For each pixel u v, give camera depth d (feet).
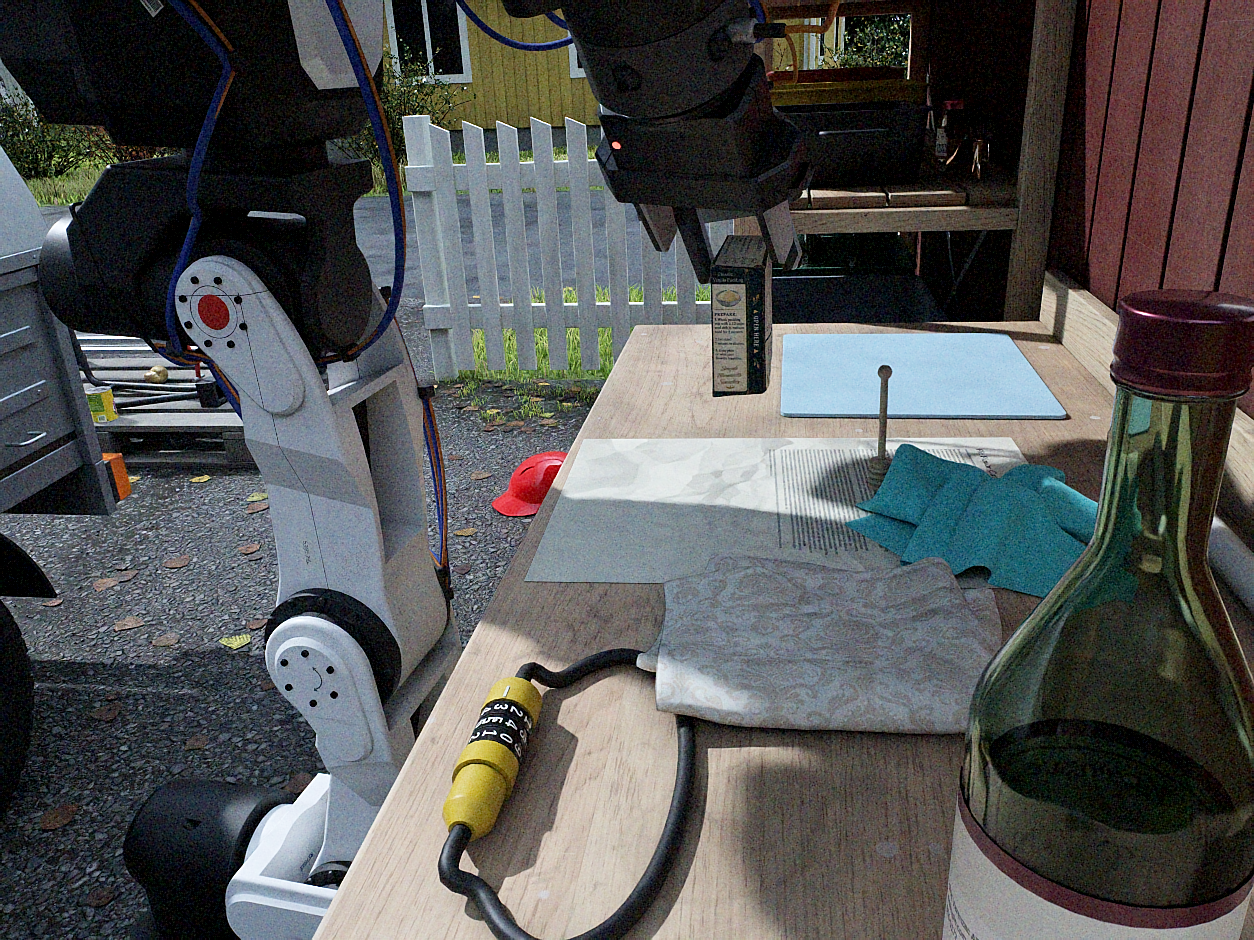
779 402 3.565
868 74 7.221
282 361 2.689
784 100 6.018
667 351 4.250
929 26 8.219
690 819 1.638
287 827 3.789
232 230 2.780
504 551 8.354
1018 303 4.645
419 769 1.786
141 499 9.757
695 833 1.608
